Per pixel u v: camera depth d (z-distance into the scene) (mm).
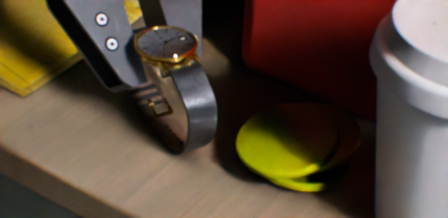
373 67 422
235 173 518
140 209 492
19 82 571
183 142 534
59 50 598
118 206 494
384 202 465
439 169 422
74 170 515
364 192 509
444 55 392
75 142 535
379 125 444
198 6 546
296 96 579
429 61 393
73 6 505
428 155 419
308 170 488
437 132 407
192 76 496
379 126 445
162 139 536
